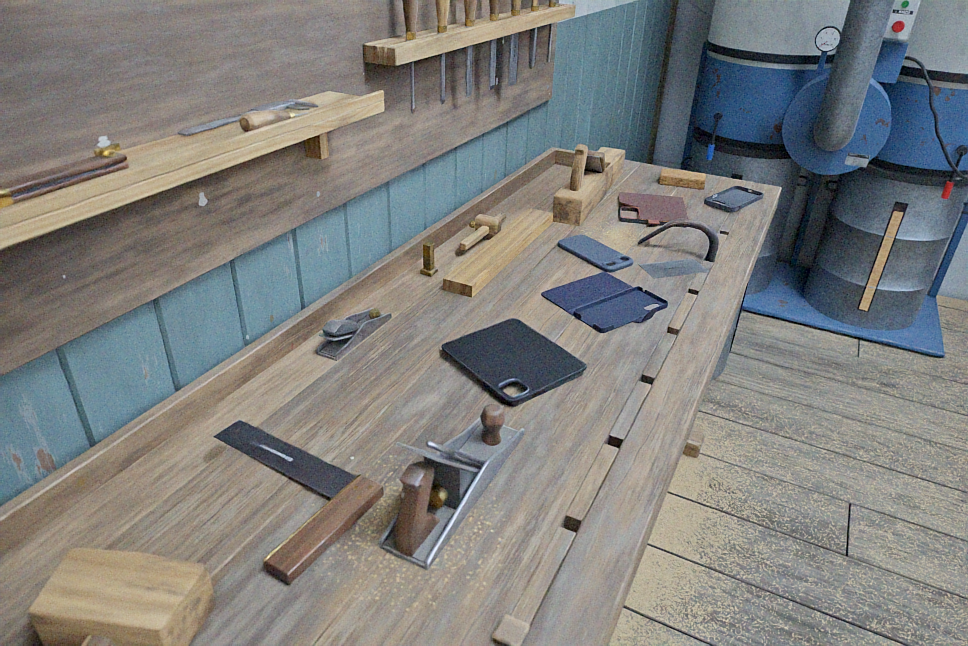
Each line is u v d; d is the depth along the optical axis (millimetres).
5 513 754
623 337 1116
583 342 1099
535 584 696
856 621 1649
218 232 964
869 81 2123
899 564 1802
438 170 1520
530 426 913
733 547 1833
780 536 1871
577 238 1435
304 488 805
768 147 2690
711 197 1679
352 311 1249
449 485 757
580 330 1131
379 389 973
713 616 1648
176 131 859
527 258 1364
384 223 1378
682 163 3009
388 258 1343
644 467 851
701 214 1601
